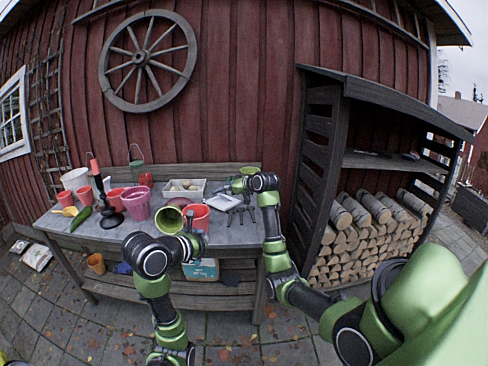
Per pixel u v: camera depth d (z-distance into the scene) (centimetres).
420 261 11.4
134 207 67.9
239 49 83.2
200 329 97.2
